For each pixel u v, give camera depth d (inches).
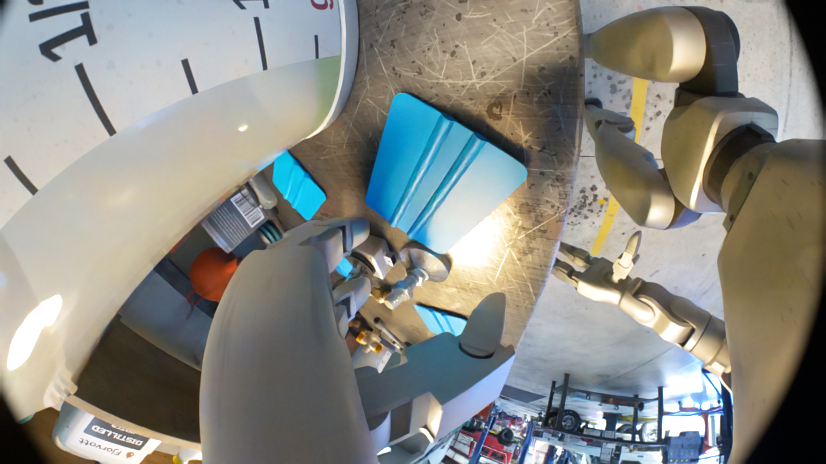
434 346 2.41
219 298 14.15
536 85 2.60
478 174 3.93
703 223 16.73
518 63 2.55
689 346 3.28
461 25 2.60
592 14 15.60
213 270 13.48
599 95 21.33
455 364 2.08
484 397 1.97
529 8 1.97
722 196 2.56
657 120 17.21
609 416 87.73
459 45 2.83
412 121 3.98
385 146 4.76
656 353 35.70
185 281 12.86
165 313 12.43
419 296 9.78
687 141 3.91
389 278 10.24
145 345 8.98
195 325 14.77
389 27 3.15
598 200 29.87
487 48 2.65
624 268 7.68
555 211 3.64
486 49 2.67
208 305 14.37
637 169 8.25
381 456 82.32
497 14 2.25
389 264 8.03
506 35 2.38
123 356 6.04
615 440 35.82
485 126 3.48
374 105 4.44
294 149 7.42
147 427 3.69
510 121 3.18
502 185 3.79
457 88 3.32
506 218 4.43
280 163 8.45
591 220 32.67
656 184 6.87
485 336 2.51
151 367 7.83
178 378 9.58
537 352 76.64
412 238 6.36
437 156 4.18
